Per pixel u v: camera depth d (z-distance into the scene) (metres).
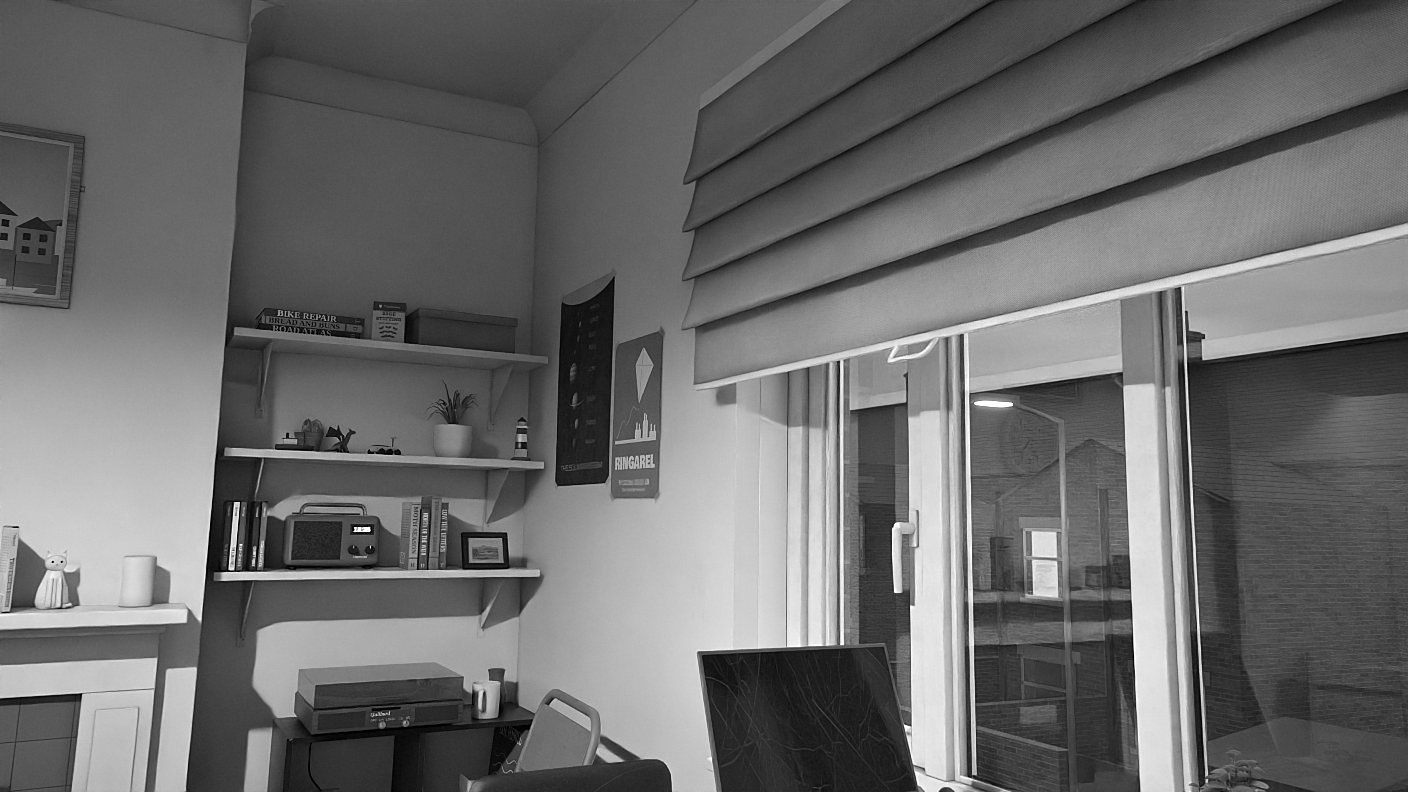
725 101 2.234
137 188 2.724
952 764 1.800
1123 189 1.296
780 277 1.947
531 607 3.317
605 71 3.090
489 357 3.201
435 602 3.295
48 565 2.467
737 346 2.115
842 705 1.534
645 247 2.753
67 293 2.611
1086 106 1.310
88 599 2.578
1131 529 1.496
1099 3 1.308
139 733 2.554
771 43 2.093
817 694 1.523
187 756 2.640
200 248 2.777
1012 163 1.454
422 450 3.327
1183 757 1.419
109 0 2.739
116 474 2.633
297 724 2.947
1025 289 1.424
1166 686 1.429
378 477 3.255
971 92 1.545
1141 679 1.464
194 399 2.732
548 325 3.387
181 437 2.708
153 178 2.744
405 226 3.379
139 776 2.546
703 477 2.368
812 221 1.839
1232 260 1.156
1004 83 1.483
